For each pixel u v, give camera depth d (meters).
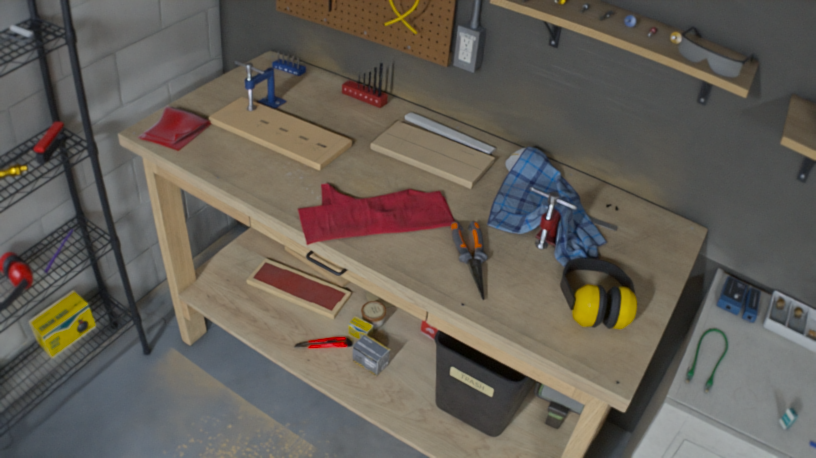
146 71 2.083
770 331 1.555
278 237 1.681
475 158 1.785
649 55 1.333
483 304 1.417
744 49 1.386
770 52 1.353
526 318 1.397
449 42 1.799
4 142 1.696
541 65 1.713
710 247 1.711
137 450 2.028
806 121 1.271
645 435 1.465
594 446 2.204
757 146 1.490
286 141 1.774
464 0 1.729
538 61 1.711
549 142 1.828
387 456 2.124
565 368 1.303
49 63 1.727
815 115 1.301
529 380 1.827
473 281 1.466
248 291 2.250
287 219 1.568
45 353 2.155
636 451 1.508
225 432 2.127
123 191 2.222
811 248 1.534
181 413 2.160
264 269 2.307
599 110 1.690
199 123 1.797
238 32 2.263
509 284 1.468
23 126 1.735
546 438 1.911
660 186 1.705
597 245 1.574
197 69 2.292
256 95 1.984
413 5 1.795
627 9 1.499
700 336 1.528
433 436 1.891
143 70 2.070
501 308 1.412
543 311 1.415
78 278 2.181
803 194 1.478
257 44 2.244
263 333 2.120
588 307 1.336
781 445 1.296
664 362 2.006
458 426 1.923
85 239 1.957
